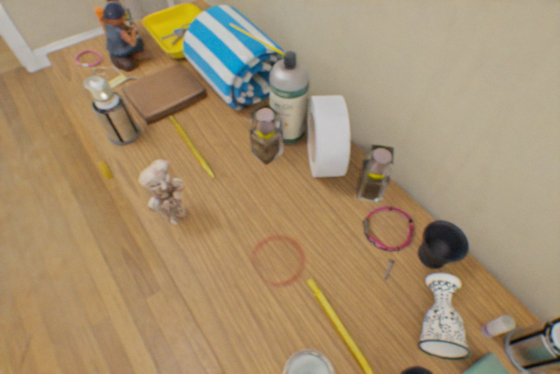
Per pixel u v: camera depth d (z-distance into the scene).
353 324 0.422
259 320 0.423
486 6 0.322
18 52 1.694
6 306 1.181
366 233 0.477
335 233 0.485
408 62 0.426
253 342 0.410
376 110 0.518
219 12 0.583
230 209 0.502
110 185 1.441
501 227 0.433
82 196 1.411
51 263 1.262
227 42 0.547
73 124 1.610
